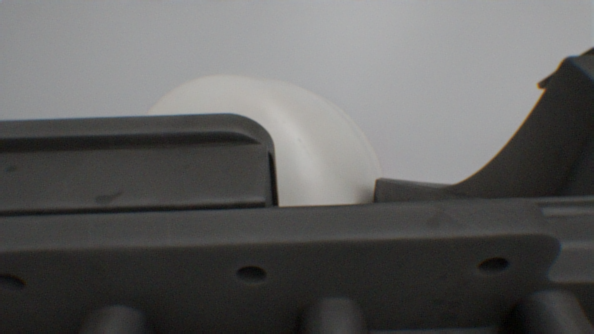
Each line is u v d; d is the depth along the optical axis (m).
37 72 0.509
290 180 0.147
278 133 0.150
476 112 0.473
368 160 0.175
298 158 0.147
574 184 0.056
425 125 0.474
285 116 0.152
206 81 0.168
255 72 0.493
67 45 0.510
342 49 0.490
